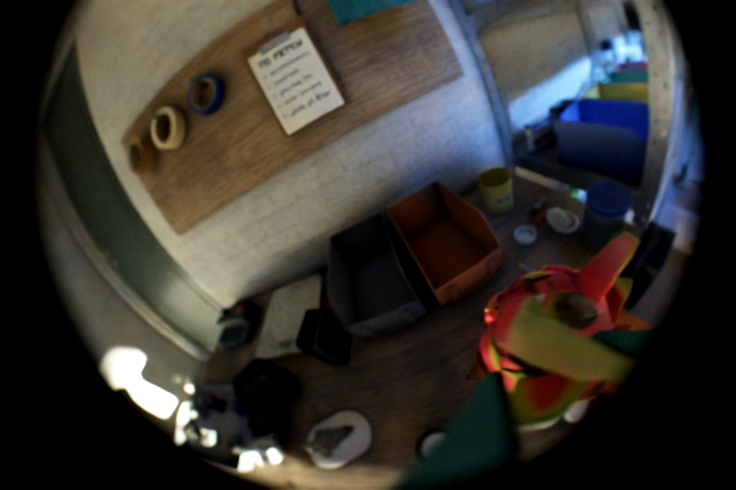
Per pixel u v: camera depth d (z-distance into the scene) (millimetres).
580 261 201
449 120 506
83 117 304
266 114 416
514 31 459
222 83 376
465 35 447
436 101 487
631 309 82
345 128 453
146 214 430
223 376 255
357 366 245
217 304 625
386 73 433
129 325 429
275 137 433
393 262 458
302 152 453
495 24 433
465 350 202
